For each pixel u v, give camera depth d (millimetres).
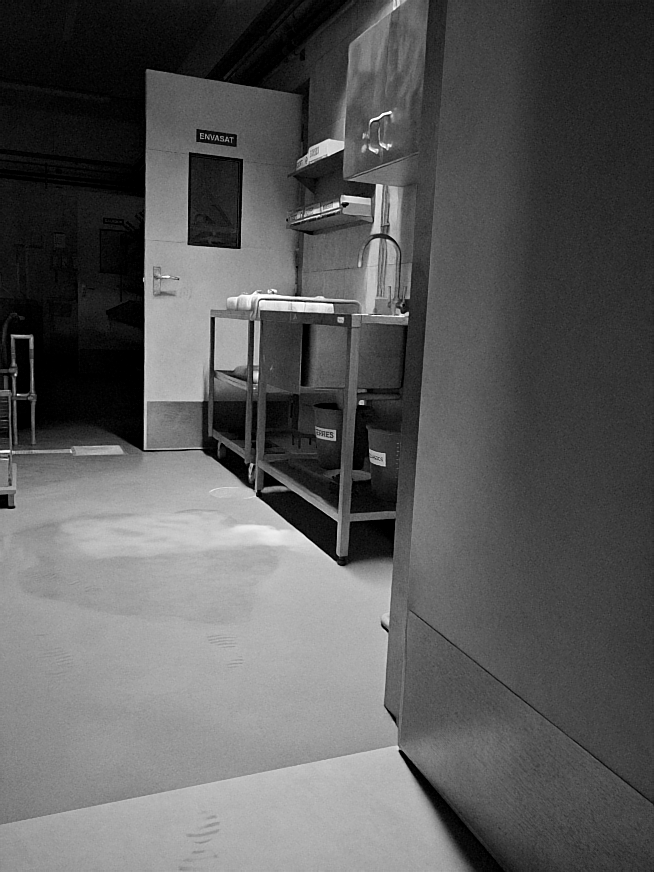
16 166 9959
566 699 1045
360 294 3820
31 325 4957
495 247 1180
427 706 1406
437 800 1371
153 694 1697
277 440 4241
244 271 4544
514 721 1156
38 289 10387
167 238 4339
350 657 1927
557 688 1062
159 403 4482
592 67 975
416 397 1529
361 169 3082
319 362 3009
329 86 4145
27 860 1177
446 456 1328
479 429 1231
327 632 2072
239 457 4465
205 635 2016
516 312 1134
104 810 1301
